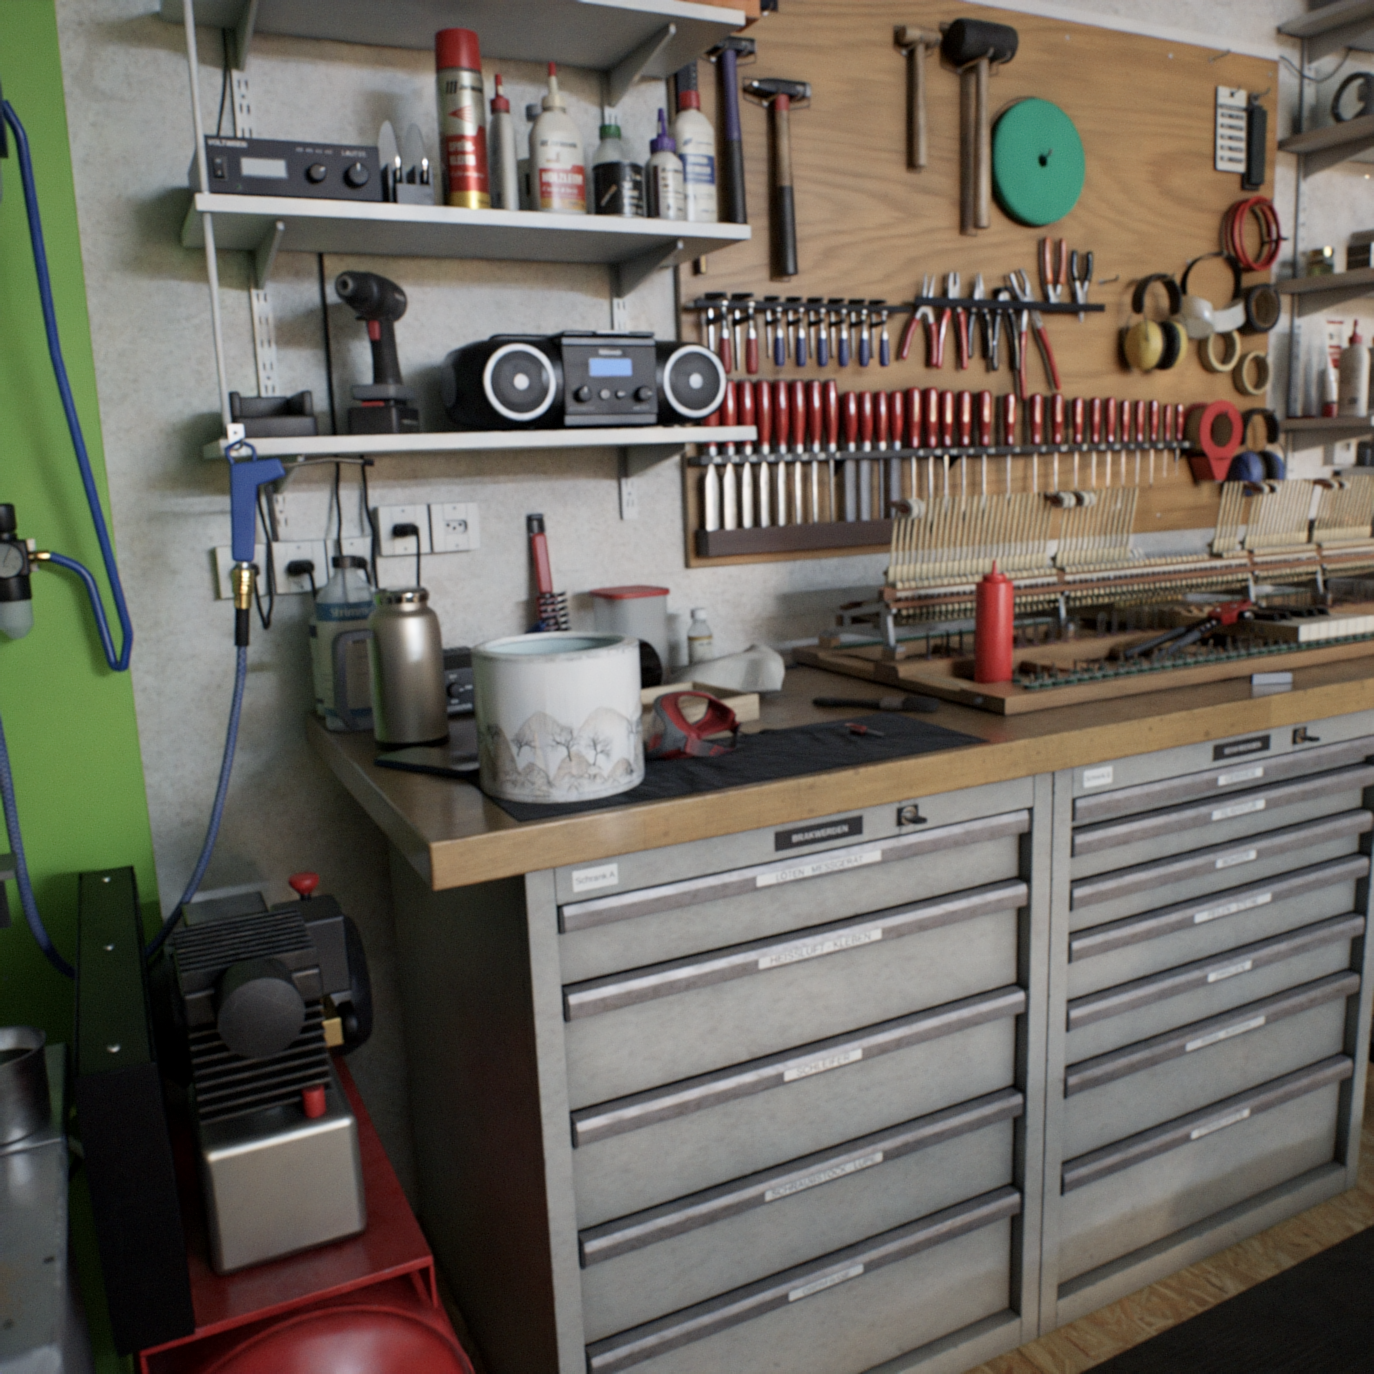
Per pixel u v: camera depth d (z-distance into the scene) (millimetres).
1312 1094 1943
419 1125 1908
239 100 1641
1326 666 1872
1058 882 1568
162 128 1614
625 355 1702
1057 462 2396
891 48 2084
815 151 2047
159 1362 1057
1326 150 2551
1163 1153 1790
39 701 1475
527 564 1946
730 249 2003
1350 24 2466
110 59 1573
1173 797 1646
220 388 1462
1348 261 2461
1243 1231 1875
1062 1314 1706
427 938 1682
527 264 1871
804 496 2140
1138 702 1658
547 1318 1349
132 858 1552
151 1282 960
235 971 1027
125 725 1524
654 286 1973
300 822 1841
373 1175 1214
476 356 1635
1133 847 1658
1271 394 2679
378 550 1827
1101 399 2424
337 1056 1407
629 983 1298
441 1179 1800
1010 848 1552
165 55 1602
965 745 1451
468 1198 1646
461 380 1650
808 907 1419
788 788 1324
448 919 1551
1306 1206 1945
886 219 2131
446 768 1391
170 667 1723
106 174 1592
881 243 2134
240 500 1439
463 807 1263
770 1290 1456
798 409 2065
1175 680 1743
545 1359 1379
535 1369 1427
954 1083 1570
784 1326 1501
